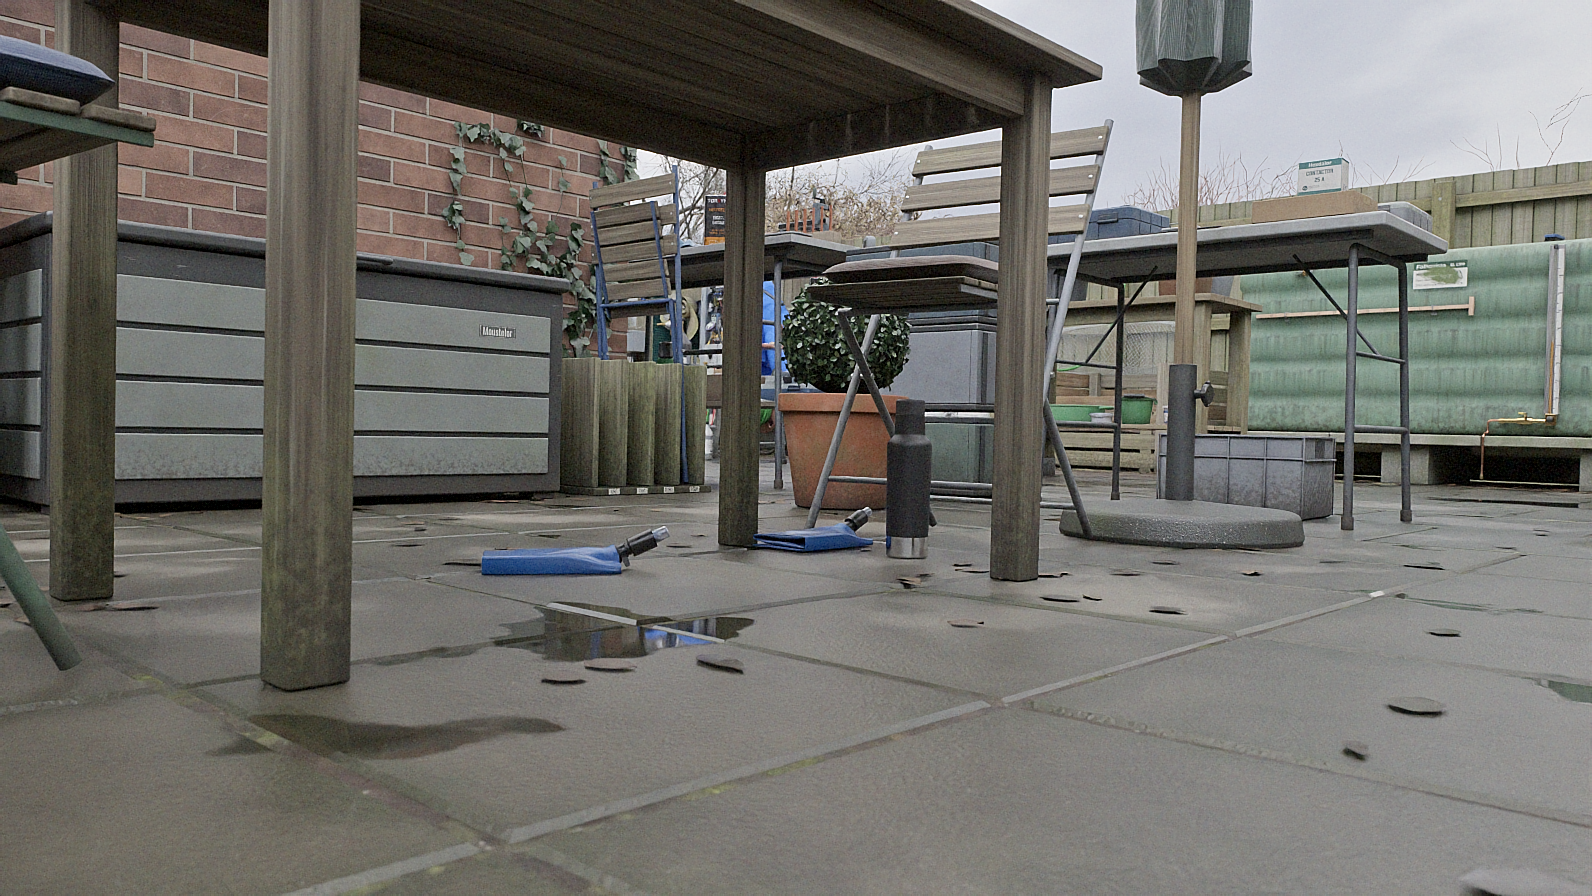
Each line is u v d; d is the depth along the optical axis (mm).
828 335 2955
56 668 945
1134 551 2111
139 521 2224
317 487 889
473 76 1629
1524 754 789
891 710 869
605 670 987
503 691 902
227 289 2508
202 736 756
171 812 610
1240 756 770
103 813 606
